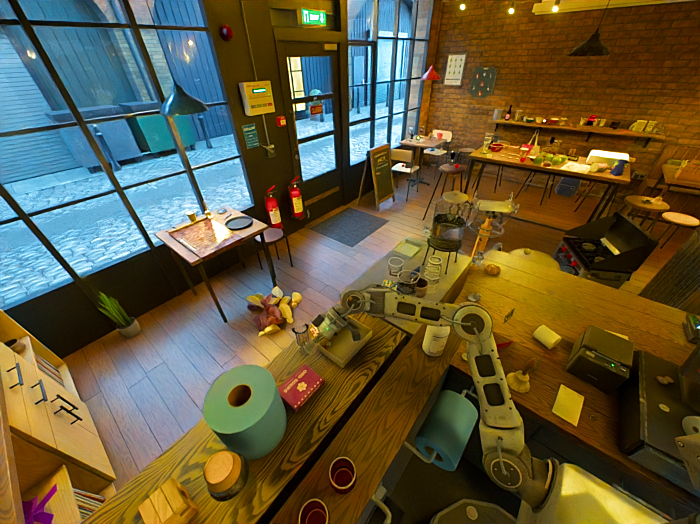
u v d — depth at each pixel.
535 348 1.158
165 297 2.675
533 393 1.004
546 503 0.572
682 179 2.880
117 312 2.195
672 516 0.805
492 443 0.646
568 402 0.967
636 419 0.835
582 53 2.177
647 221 3.675
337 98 3.420
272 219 3.157
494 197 4.442
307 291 2.760
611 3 3.216
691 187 2.850
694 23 2.968
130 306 2.453
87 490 1.335
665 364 0.960
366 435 0.740
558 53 3.765
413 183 4.929
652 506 0.824
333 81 3.268
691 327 1.173
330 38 2.965
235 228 2.272
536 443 1.062
